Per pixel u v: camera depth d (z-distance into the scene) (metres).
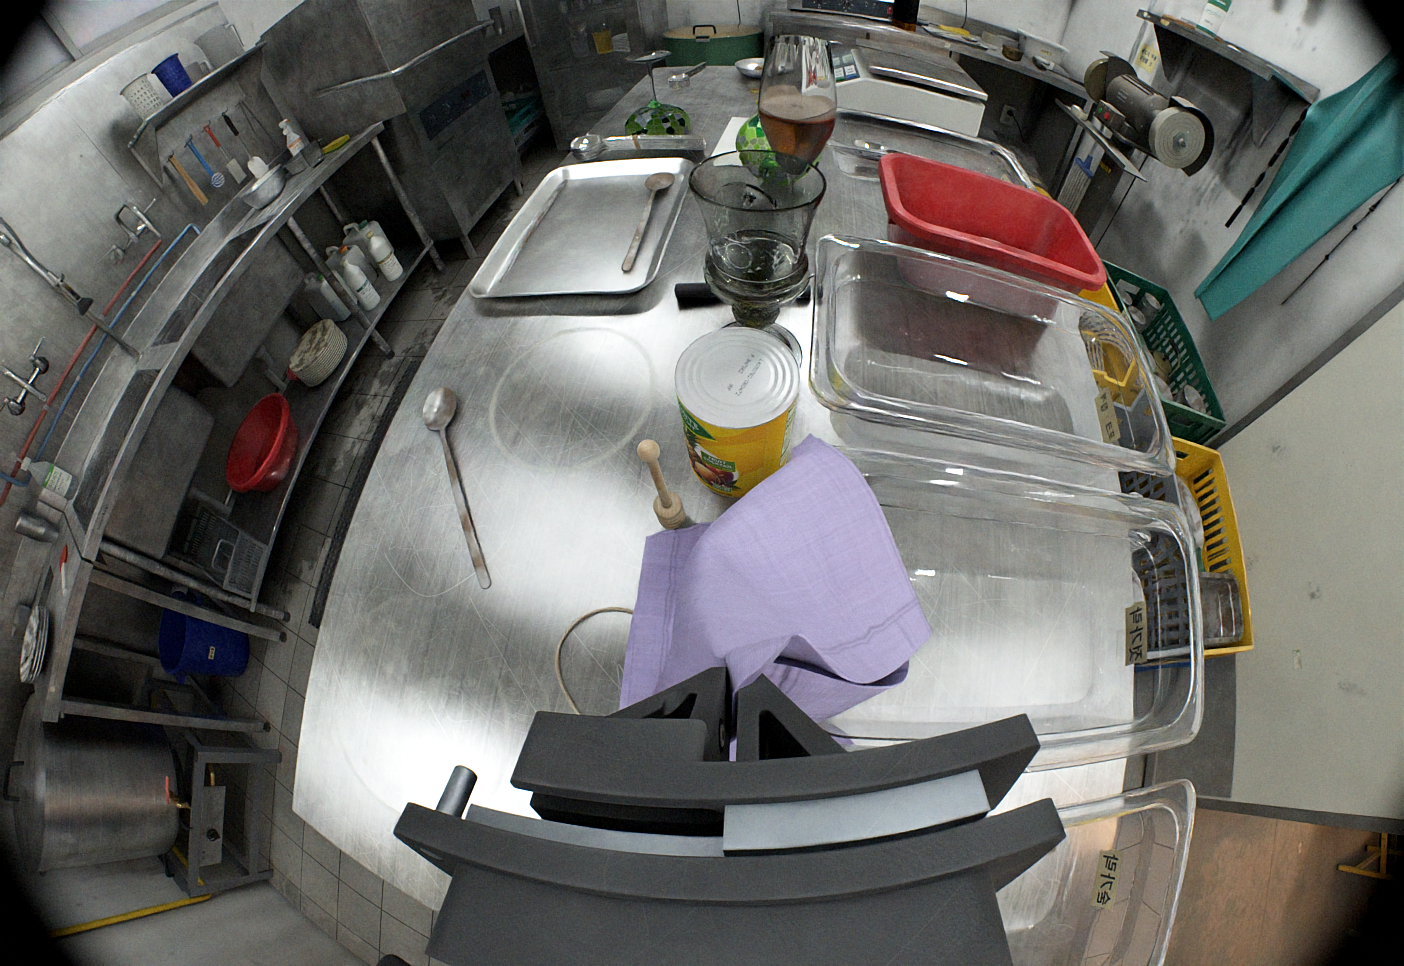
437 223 1.653
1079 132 1.279
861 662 0.180
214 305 0.731
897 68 0.546
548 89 1.756
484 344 0.446
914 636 0.214
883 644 0.202
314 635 1.138
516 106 2.063
